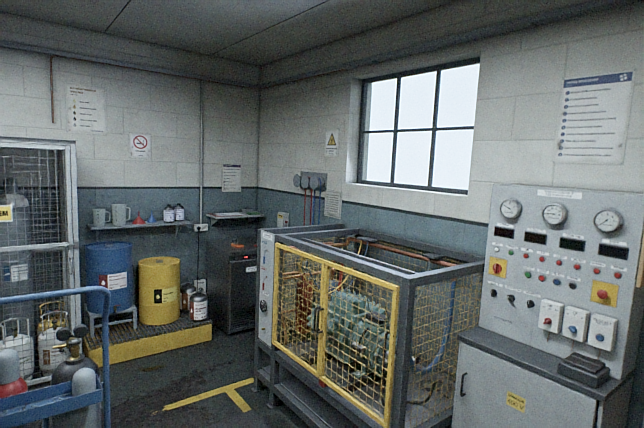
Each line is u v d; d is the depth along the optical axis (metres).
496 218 2.196
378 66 3.148
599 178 1.993
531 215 2.046
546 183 2.192
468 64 2.677
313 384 2.552
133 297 4.086
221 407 2.957
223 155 4.478
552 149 2.160
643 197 1.679
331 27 3.192
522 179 2.294
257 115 4.668
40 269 3.543
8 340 3.085
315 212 3.884
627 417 1.940
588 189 2.033
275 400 2.993
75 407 1.697
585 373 1.722
